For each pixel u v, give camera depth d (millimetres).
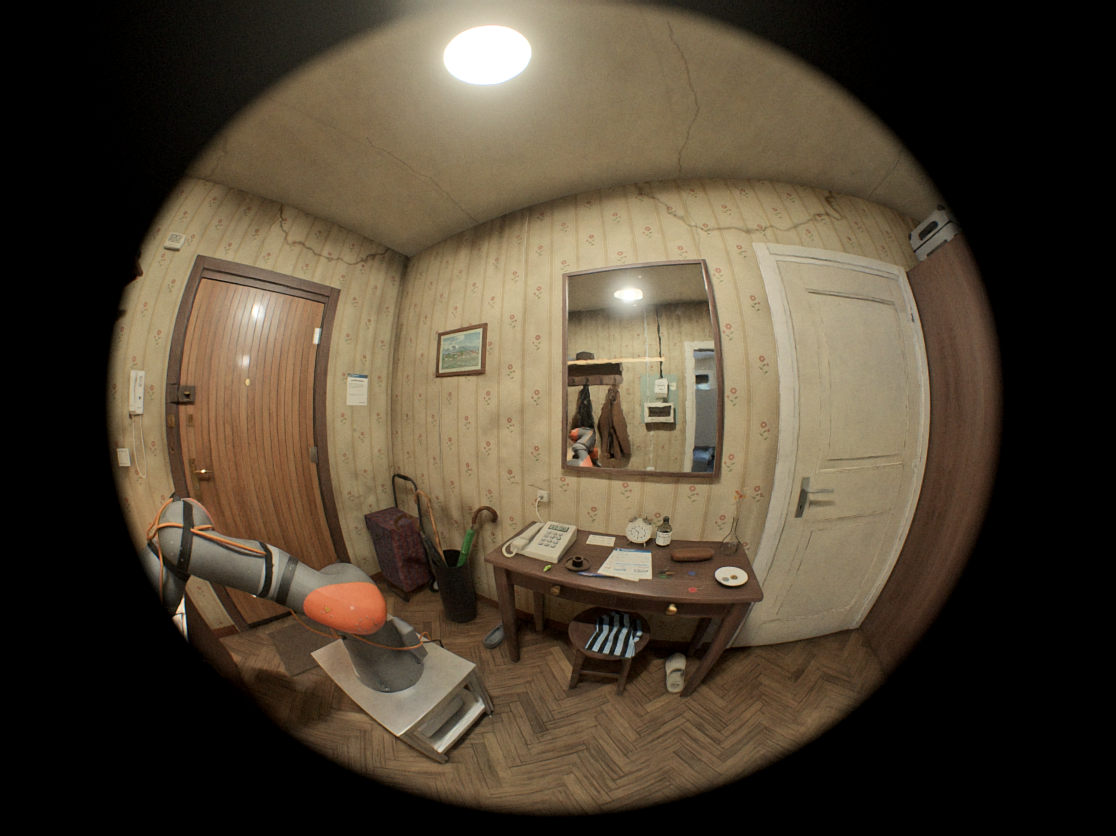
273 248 684
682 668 622
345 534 1167
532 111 526
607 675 601
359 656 300
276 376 867
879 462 526
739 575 557
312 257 931
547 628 1076
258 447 759
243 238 488
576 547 891
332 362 1187
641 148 704
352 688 231
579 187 1027
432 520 1241
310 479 1028
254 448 737
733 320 823
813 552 629
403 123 467
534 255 1166
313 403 1085
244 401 696
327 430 1163
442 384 1381
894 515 428
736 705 319
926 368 362
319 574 323
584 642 646
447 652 512
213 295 441
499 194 1071
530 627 1080
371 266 1332
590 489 1041
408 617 1003
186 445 365
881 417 530
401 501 1565
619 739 304
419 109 417
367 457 1410
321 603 271
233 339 608
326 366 1143
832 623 458
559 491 1096
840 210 505
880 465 516
